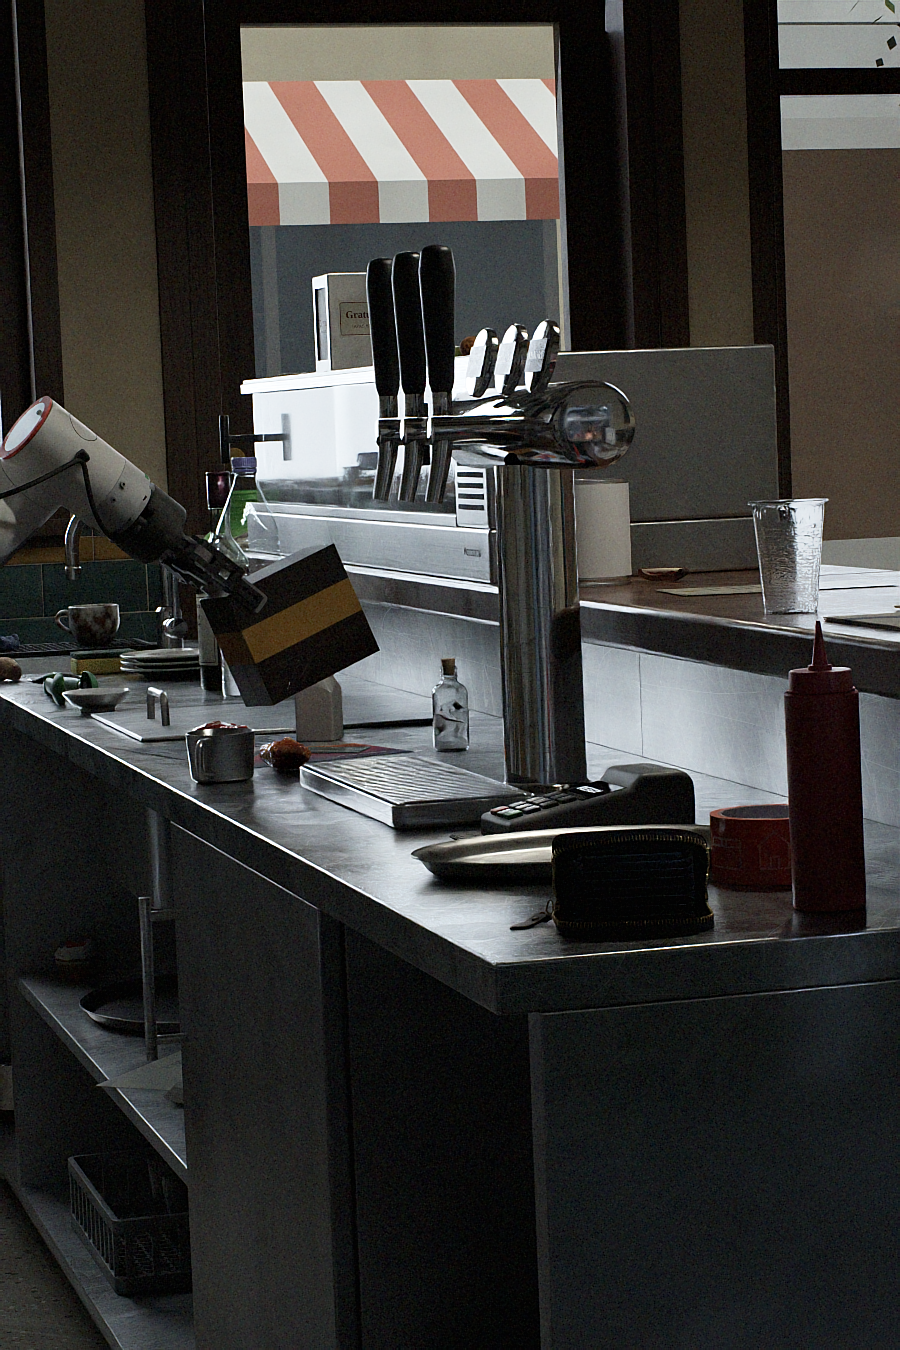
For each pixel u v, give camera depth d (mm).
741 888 2348
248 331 6121
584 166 6284
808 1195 2141
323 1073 2614
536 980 2077
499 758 3314
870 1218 2155
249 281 6114
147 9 5896
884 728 2663
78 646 5248
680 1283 2120
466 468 3460
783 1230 2138
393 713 3812
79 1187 4412
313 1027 2639
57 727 3890
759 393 3465
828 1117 2141
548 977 2079
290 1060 2735
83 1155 4504
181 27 5926
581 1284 2100
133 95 5912
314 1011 2632
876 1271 2159
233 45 6073
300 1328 2763
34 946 4726
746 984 2118
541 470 2929
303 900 2649
